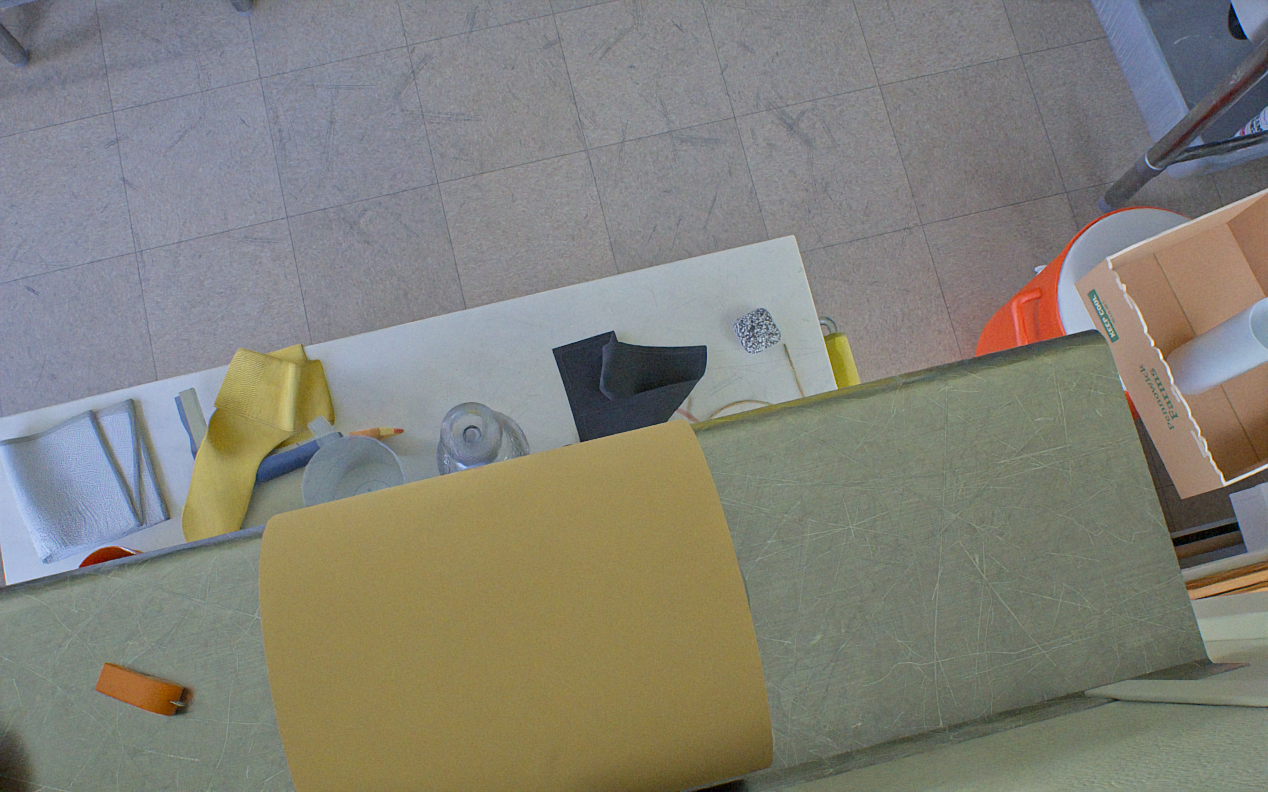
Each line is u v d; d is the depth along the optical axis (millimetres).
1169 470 1926
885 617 699
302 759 525
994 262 2522
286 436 1563
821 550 706
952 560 706
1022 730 628
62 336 2476
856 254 2523
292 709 524
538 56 2602
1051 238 2533
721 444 718
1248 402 1952
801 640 696
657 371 1583
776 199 2545
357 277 2505
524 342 1595
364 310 2492
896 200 2546
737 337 1598
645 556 540
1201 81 2605
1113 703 642
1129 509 712
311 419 1565
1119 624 699
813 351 1595
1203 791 376
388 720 526
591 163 2557
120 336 2477
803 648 695
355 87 2586
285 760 681
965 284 2513
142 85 2583
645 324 1601
